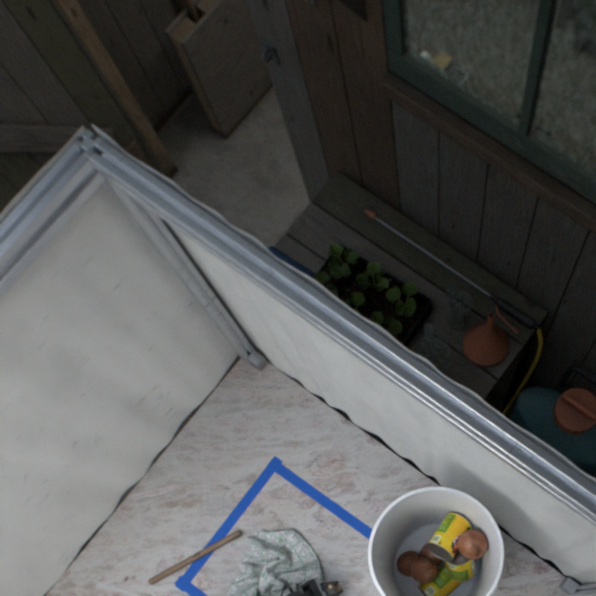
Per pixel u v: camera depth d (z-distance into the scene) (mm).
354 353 759
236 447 1398
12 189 1922
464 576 1228
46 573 1303
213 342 1310
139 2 2043
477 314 1412
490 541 1099
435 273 1416
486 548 1115
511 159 1053
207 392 1405
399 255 1422
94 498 1291
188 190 2378
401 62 1036
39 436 1039
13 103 1751
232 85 2267
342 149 1387
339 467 1391
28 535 1183
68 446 1116
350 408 1280
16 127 1788
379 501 1380
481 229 1314
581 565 1163
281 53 1224
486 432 713
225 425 1405
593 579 1215
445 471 1206
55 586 1355
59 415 1050
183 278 1047
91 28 1795
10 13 1596
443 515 1244
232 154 2399
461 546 1110
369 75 1117
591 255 1158
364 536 1369
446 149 1158
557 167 1017
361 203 1441
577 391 1292
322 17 1063
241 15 2115
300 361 1214
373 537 1000
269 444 1398
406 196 1389
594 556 1040
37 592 1322
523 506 1061
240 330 1298
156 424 1316
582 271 1217
